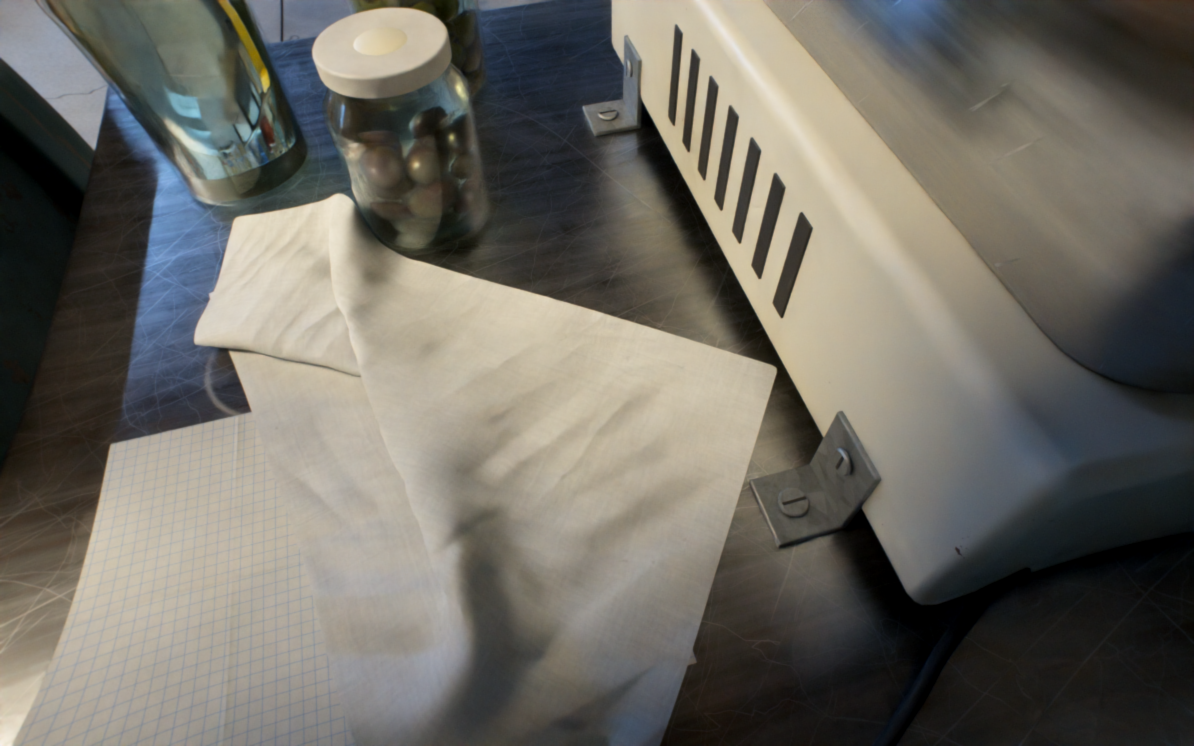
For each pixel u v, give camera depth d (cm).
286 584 27.8
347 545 28.7
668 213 41.0
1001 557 20.7
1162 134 15.1
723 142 32.1
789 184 26.9
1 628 27.3
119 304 36.9
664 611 27.1
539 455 31.1
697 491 30.2
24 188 50.3
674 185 42.5
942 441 21.0
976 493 20.0
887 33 22.8
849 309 24.7
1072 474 17.1
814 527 28.9
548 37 52.9
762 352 34.9
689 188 39.0
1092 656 26.3
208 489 30.3
